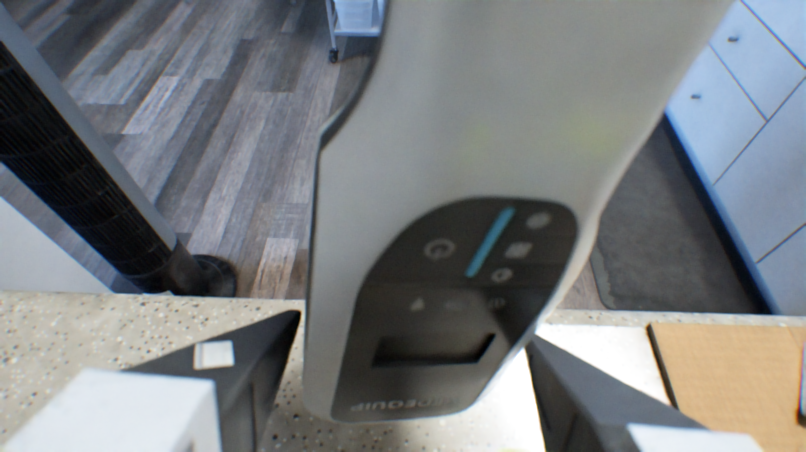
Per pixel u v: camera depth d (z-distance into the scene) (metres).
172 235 1.032
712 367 0.212
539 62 0.053
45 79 0.664
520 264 0.087
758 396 0.203
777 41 1.146
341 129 0.080
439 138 0.060
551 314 0.236
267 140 1.664
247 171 1.559
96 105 1.794
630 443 0.073
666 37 0.053
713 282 1.267
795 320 0.235
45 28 2.187
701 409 0.199
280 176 1.544
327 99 1.827
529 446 0.194
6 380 0.210
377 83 0.071
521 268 0.088
